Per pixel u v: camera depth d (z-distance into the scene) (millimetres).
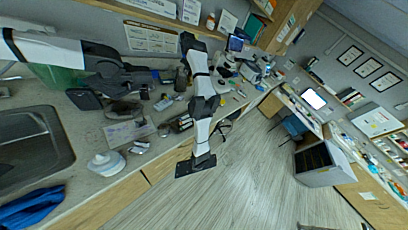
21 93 383
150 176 662
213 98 359
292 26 1231
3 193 267
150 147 477
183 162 498
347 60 1882
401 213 1683
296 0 887
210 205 1050
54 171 321
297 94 2561
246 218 1134
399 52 1555
